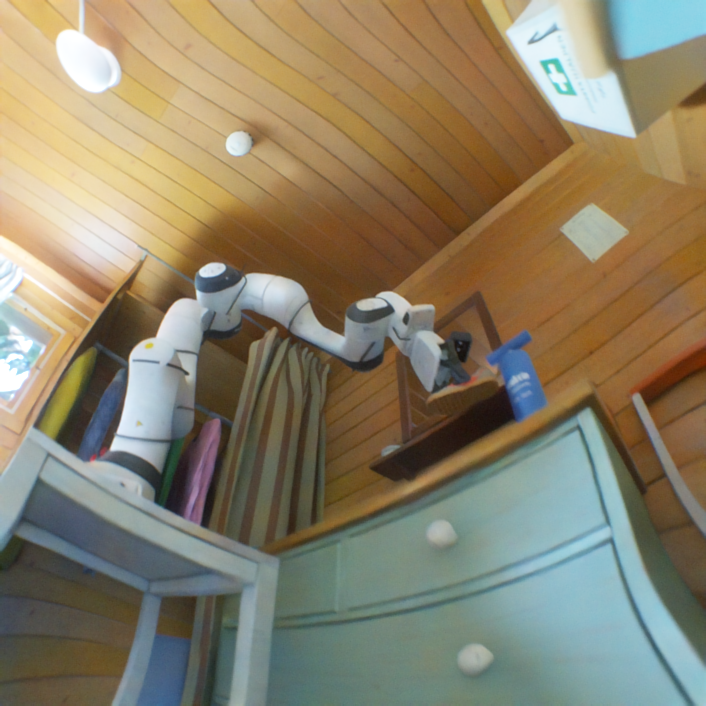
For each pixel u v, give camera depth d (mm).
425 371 826
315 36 967
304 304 977
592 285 898
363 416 1474
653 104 547
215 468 1533
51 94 1061
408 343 862
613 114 597
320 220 1514
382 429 1344
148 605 657
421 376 850
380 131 1240
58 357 1487
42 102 1079
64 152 1205
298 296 973
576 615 249
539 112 1093
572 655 232
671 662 195
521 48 712
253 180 1389
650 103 546
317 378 1756
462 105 1128
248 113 1184
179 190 1402
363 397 1543
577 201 1076
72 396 999
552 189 1217
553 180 1234
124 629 1086
